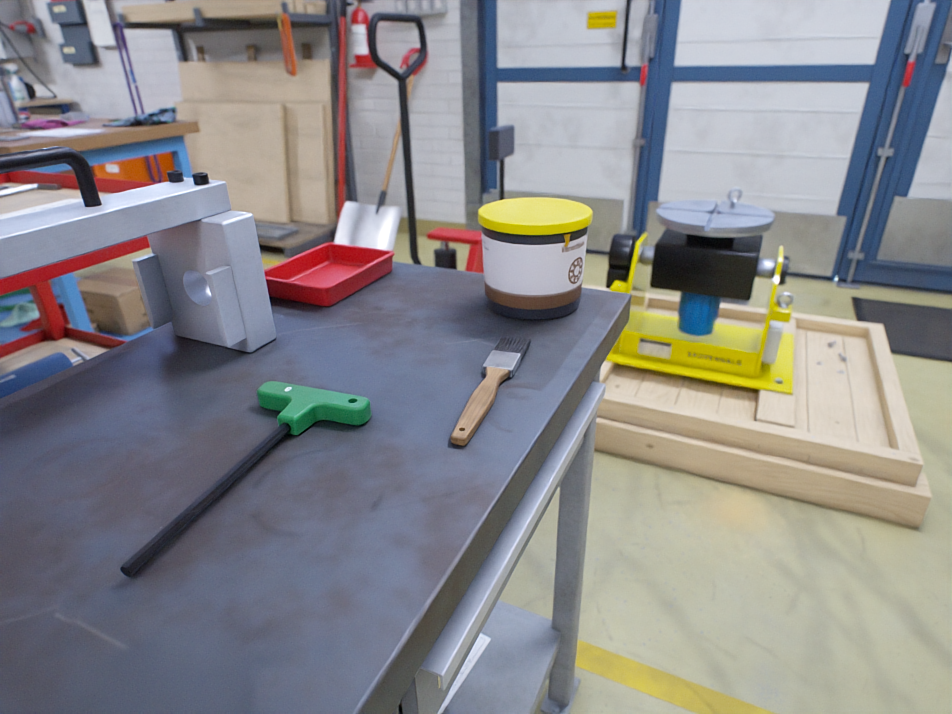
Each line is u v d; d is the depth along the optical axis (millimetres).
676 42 2882
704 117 2968
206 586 371
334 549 396
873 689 1134
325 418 530
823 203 2906
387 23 3452
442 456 484
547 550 1464
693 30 2834
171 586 372
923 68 2530
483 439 503
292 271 858
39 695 310
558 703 1118
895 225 2812
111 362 645
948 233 2738
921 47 2487
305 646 332
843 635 1238
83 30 4474
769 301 1769
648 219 3287
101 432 525
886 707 1103
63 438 518
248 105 3803
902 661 1183
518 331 693
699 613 1293
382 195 3353
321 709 300
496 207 732
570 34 3069
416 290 817
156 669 322
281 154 3804
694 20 2816
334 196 3904
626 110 3108
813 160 2849
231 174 4027
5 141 1738
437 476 461
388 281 852
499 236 683
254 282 641
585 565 1419
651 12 2851
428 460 479
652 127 3117
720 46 2815
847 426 1691
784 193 2959
